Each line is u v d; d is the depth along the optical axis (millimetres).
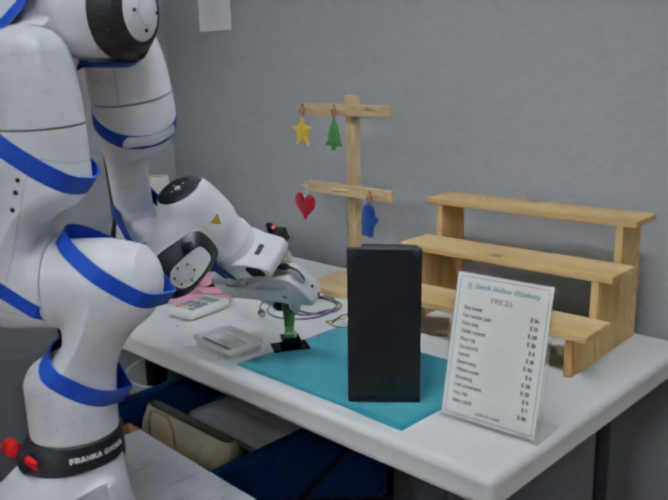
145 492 1109
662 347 1333
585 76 1425
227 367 1295
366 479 1801
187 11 2208
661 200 1371
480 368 1056
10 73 835
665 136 1345
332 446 1696
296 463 1621
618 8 1359
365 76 1793
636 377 1216
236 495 1095
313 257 2036
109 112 1020
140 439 1267
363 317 1111
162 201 1138
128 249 924
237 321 1525
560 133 1481
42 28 865
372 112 1566
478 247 1435
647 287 1420
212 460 1555
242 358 1333
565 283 1535
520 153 1549
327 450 1686
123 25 876
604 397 1146
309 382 1219
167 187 1160
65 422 943
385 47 1736
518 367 1021
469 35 1579
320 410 1132
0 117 846
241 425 1774
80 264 898
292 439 1571
